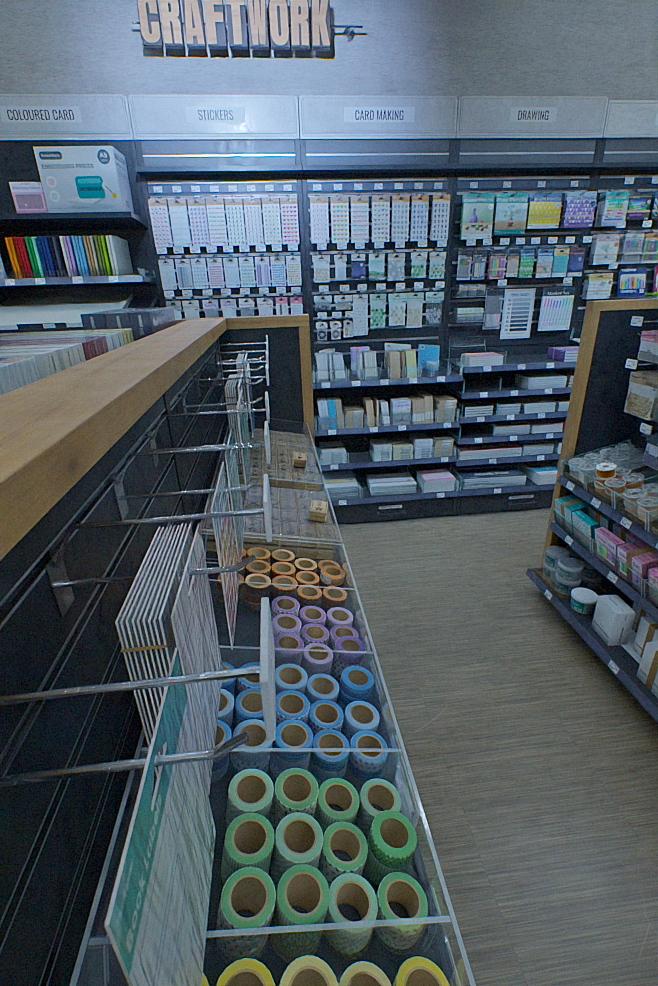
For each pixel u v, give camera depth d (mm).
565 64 2717
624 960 1095
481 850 1316
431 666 1951
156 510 657
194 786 297
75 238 2451
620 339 1912
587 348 1909
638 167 2839
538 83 2739
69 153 2313
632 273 3139
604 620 1827
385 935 394
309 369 1655
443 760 1566
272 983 329
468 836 1350
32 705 325
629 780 1485
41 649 332
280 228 2749
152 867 207
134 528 562
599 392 1993
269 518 334
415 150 2742
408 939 388
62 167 2332
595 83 2770
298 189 2748
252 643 704
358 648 672
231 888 376
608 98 2807
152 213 2649
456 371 3288
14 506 254
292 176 2724
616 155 2869
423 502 3126
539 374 3072
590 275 3071
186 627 345
